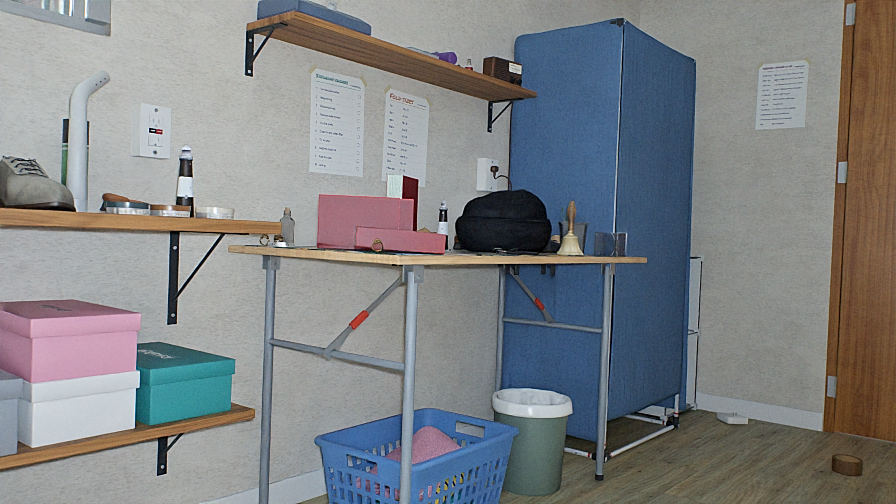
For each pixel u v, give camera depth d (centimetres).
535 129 274.2
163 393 139.2
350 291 220.7
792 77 322.3
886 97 299.3
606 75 255.2
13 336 126.7
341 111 214.7
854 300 306.2
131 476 169.2
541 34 272.7
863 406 303.8
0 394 115.4
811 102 317.4
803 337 318.7
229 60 184.6
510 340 279.6
